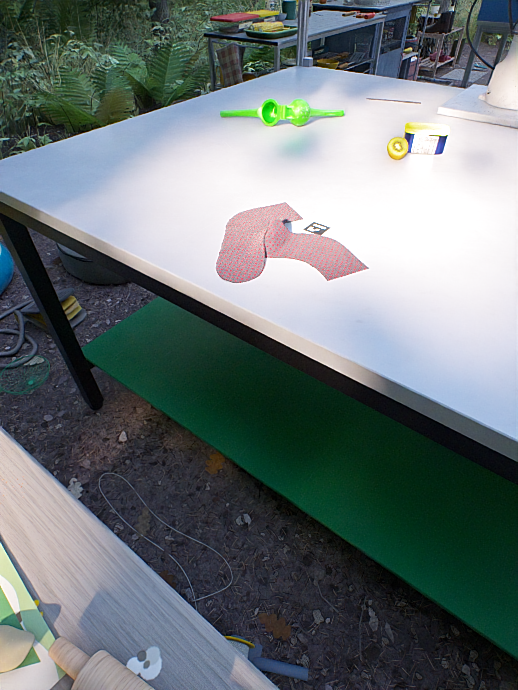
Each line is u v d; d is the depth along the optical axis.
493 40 6.228
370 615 0.979
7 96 3.382
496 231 0.677
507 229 0.681
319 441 1.054
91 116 3.049
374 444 1.048
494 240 0.656
